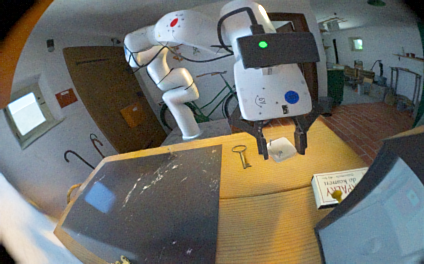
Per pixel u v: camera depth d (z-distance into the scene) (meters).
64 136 0.715
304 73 1.964
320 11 1.137
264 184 0.222
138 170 0.345
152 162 0.365
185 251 0.138
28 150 0.353
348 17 0.977
